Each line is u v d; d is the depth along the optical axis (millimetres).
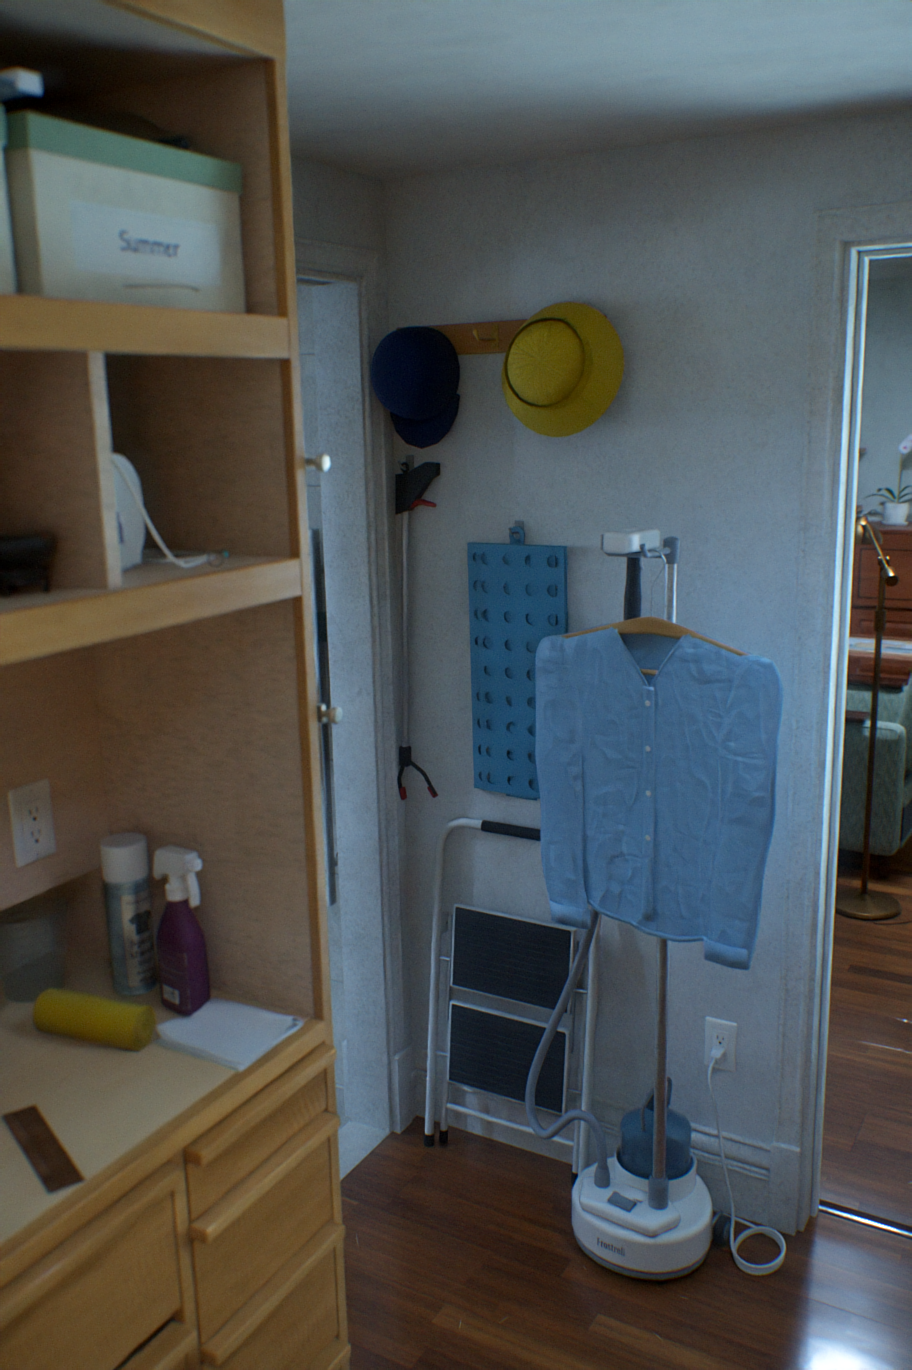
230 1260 1577
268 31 1416
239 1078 1568
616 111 2045
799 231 2205
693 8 1521
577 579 2572
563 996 2554
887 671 6094
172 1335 1485
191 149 1521
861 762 4464
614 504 2495
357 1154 2924
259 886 1724
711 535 2405
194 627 1685
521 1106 2910
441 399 2554
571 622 2600
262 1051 1622
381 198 2606
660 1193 2465
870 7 1533
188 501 1643
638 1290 2460
